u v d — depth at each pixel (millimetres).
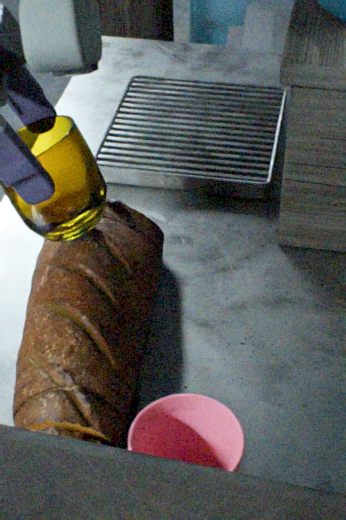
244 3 2375
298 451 636
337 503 193
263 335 727
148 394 680
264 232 831
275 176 902
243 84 1005
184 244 820
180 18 3190
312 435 647
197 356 710
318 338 723
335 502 193
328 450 636
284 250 810
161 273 789
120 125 943
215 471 201
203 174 870
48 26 534
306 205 775
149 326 737
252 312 748
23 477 199
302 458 631
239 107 974
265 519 189
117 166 885
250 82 1053
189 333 730
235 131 930
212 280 780
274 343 719
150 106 972
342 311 747
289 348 715
